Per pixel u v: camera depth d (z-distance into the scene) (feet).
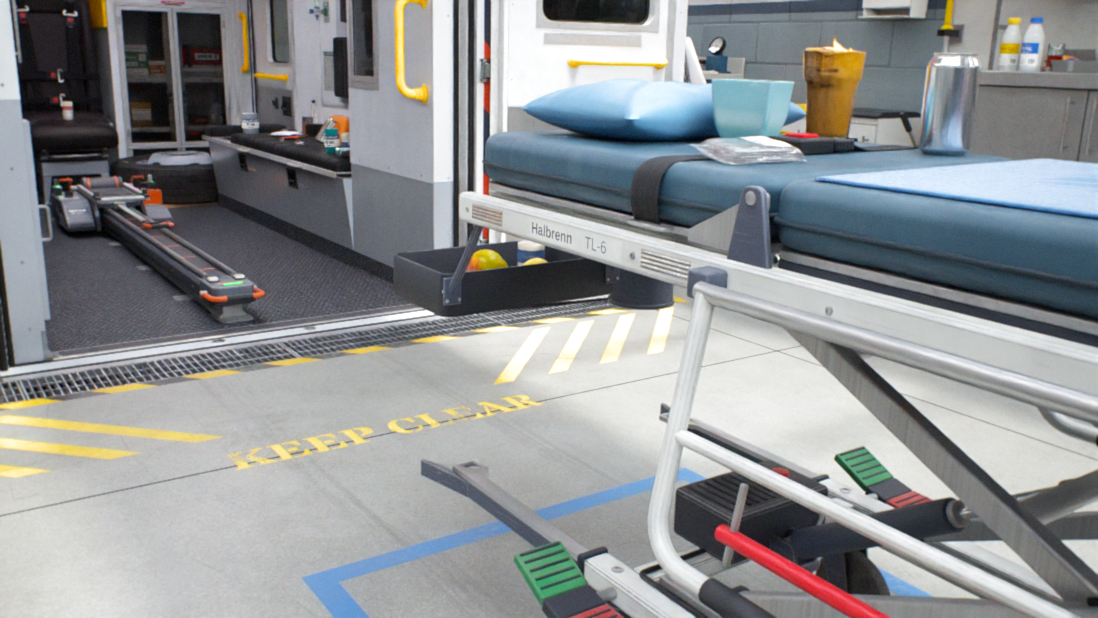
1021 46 12.525
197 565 5.790
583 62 11.183
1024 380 2.316
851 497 5.079
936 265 2.740
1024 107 12.176
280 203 15.980
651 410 8.530
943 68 4.057
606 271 5.728
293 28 19.132
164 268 12.596
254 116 17.106
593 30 11.363
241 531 6.211
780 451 7.704
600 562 4.362
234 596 5.473
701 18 19.150
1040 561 2.915
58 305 11.462
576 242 4.024
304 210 15.090
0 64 8.716
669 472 3.260
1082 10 13.155
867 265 2.973
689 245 3.789
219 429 7.861
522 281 5.413
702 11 19.104
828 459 7.572
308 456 7.383
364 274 13.438
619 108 4.264
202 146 21.348
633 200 3.751
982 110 12.641
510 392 8.895
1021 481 7.258
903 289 2.886
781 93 4.222
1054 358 2.409
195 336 10.358
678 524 4.612
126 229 14.401
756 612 2.911
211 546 6.015
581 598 4.112
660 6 11.681
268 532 6.207
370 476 7.063
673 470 3.263
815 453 7.682
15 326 9.259
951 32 14.518
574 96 4.548
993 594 2.334
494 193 4.935
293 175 15.360
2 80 8.752
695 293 3.214
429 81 11.293
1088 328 2.434
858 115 14.949
